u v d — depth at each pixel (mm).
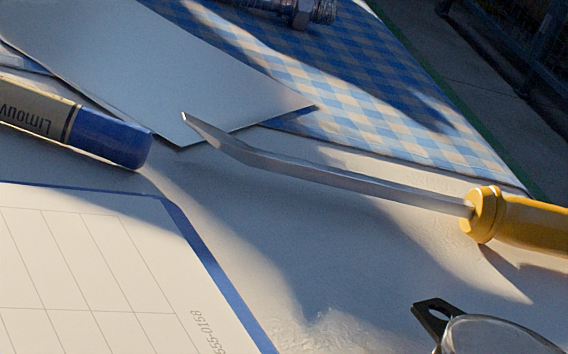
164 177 460
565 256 520
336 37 723
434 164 582
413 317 430
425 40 3890
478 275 485
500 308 464
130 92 517
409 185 548
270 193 483
